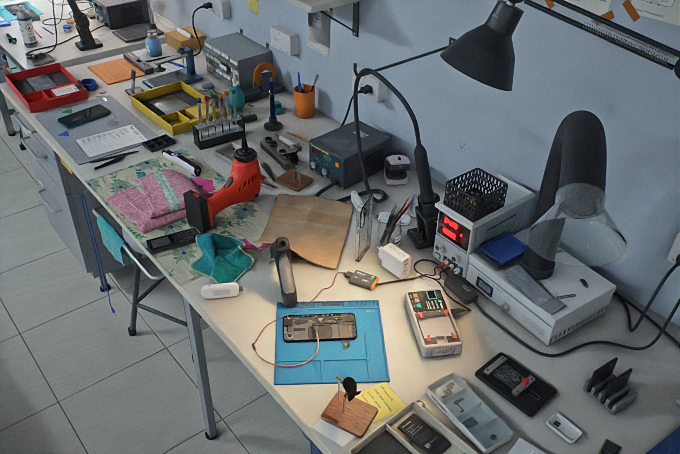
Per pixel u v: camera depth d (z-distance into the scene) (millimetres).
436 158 1919
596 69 1411
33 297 2659
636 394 1296
